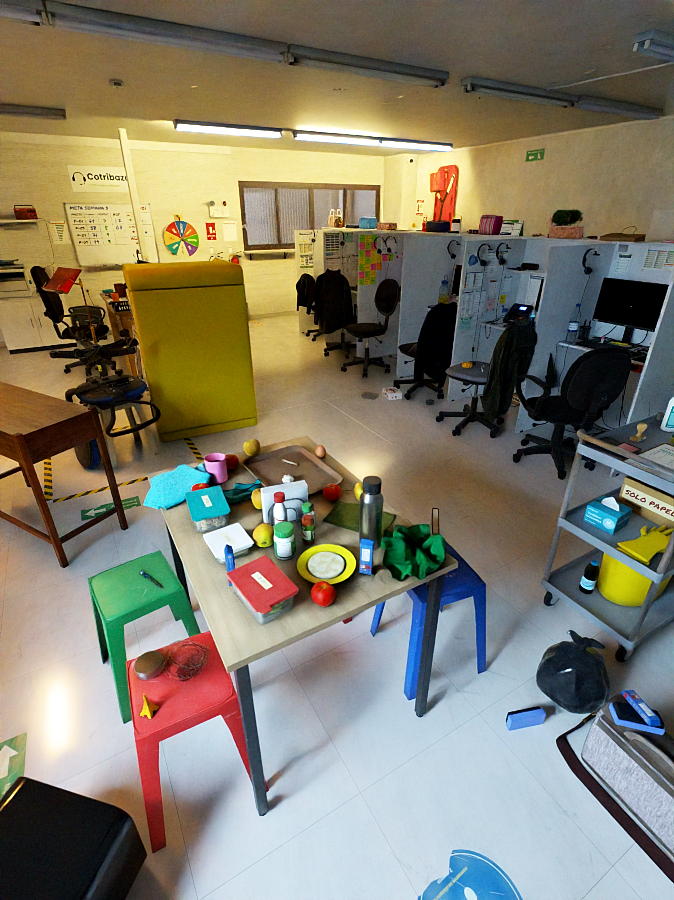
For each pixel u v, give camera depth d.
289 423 4.057
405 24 2.414
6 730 1.651
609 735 1.422
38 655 1.931
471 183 6.965
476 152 6.760
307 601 1.212
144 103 4.139
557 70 3.200
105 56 2.898
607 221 5.417
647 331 3.461
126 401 3.138
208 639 1.457
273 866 1.306
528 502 2.945
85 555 2.495
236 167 6.982
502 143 6.347
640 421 1.965
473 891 1.257
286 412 4.281
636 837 1.363
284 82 3.482
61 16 2.202
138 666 1.338
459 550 2.527
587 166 5.466
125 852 1.179
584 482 3.162
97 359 3.080
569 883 1.272
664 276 3.296
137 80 3.423
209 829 1.385
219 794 1.468
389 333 5.875
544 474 3.260
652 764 1.321
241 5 2.190
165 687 1.309
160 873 1.293
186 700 1.274
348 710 1.715
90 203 6.252
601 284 3.633
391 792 1.472
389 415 4.213
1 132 5.533
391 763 1.550
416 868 1.302
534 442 3.539
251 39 2.578
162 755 1.574
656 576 1.628
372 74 2.994
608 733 1.424
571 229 3.701
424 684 1.597
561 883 1.272
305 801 1.450
